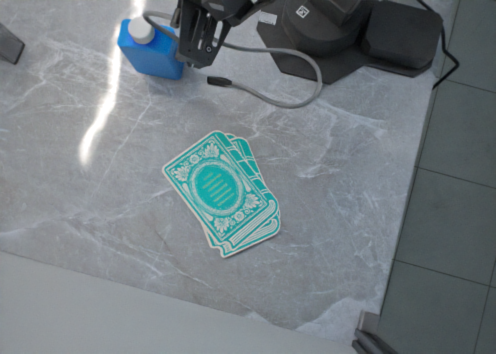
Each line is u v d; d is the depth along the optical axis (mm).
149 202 937
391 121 949
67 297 683
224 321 818
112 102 956
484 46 1835
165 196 938
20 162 946
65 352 451
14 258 886
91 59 964
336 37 880
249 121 951
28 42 969
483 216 1775
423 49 906
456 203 1780
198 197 926
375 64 950
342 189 937
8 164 946
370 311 915
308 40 895
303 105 946
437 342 1734
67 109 955
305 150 944
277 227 926
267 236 923
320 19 884
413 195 1784
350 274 922
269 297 918
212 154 936
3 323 488
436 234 1770
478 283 1752
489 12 1847
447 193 1784
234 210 925
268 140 947
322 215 932
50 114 955
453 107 1814
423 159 1796
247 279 922
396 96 953
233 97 955
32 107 956
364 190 936
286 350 719
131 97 957
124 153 946
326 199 935
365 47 934
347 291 919
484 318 1741
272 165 942
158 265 925
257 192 931
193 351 575
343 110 951
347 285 920
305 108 952
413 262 1761
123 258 927
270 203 929
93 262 927
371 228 929
